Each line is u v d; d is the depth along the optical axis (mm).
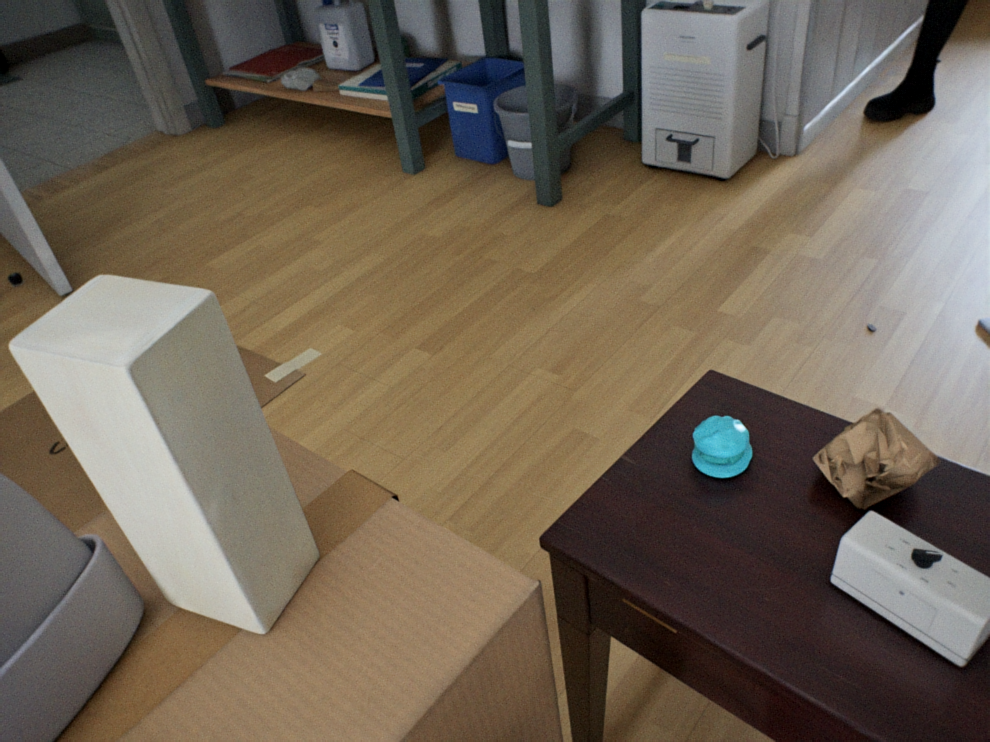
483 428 1715
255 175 2953
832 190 2331
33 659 417
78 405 383
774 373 1737
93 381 363
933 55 2539
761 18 2230
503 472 1605
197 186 2943
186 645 483
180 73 3324
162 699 456
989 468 1458
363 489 567
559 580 860
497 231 2392
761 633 717
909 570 667
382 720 431
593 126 2524
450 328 2026
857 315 1858
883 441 781
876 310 1864
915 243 2062
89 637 452
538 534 1470
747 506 832
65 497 1702
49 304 2387
